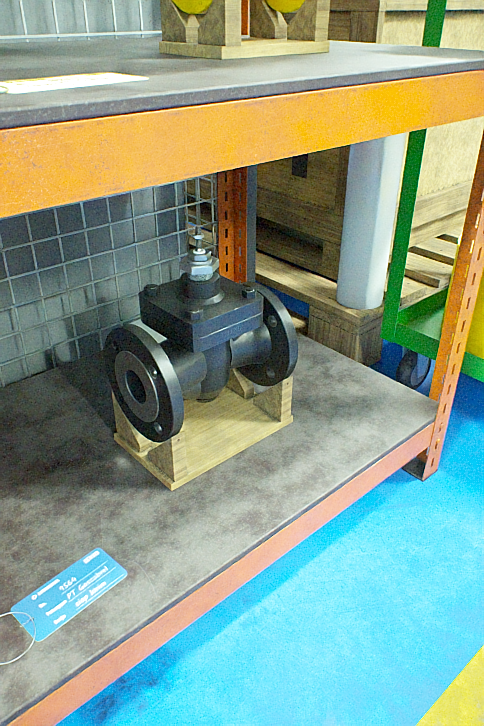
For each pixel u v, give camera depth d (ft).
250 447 2.938
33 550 2.384
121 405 2.809
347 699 2.344
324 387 3.394
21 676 1.943
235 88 1.471
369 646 2.536
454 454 3.607
